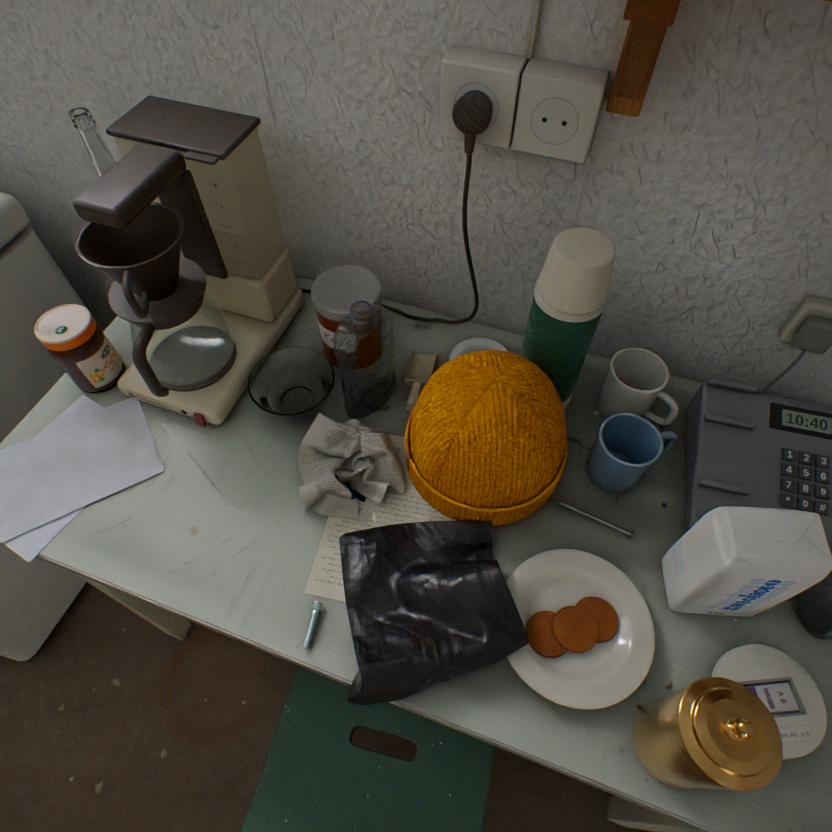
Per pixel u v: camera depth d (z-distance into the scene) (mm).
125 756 1214
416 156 734
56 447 789
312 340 902
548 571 674
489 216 768
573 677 615
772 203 626
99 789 1182
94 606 1393
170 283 686
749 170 607
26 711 1264
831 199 602
